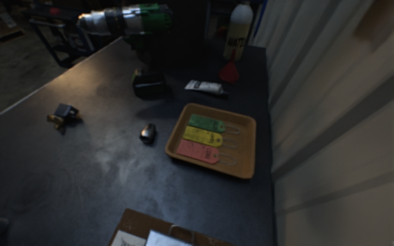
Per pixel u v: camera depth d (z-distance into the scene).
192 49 0.577
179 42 0.530
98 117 0.420
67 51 1.891
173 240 0.240
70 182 0.305
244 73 0.588
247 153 0.345
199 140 0.370
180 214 0.275
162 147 0.364
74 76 0.542
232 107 0.462
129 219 0.265
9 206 0.275
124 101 0.465
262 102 0.481
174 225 0.249
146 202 0.286
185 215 0.274
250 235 0.258
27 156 0.339
